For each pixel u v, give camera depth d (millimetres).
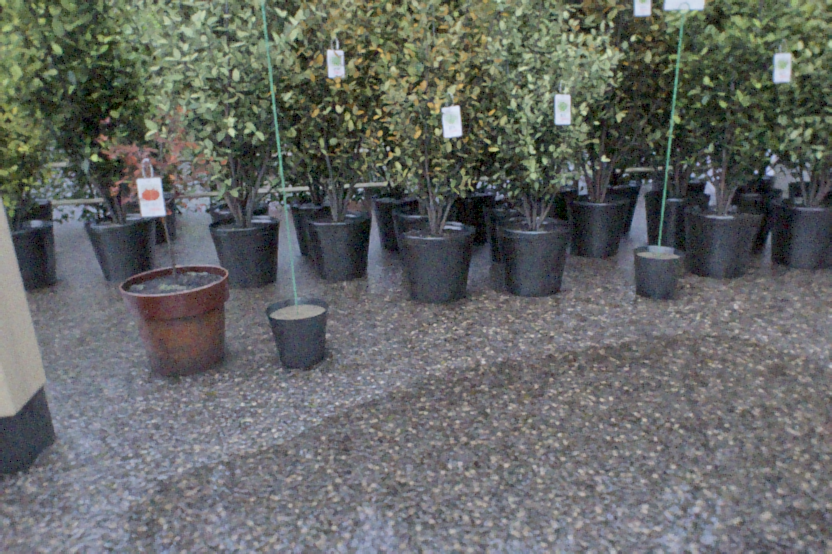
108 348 1492
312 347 1330
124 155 2046
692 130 1891
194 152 1921
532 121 1521
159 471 975
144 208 1161
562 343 1429
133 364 1392
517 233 1705
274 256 1980
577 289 1827
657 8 1809
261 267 1942
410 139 1605
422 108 1638
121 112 1905
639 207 3126
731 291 1761
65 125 1913
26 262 1980
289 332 1298
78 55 1820
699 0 1512
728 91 1835
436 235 1763
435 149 1610
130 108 2008
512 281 1788
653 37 1900
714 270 1878
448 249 1671
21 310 1003
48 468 994
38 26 1709
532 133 1686
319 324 1321
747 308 1618
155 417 1148
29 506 899
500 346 1424
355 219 2057
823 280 1833
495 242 2125
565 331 1502
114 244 2015
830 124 1771
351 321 1621
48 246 2039
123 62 1957
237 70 1684
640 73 2109
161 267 2248
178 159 2932
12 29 1644
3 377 934
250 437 1067
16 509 893
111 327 1636
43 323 1687
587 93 1598
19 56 1806
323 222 2023
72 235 2898
